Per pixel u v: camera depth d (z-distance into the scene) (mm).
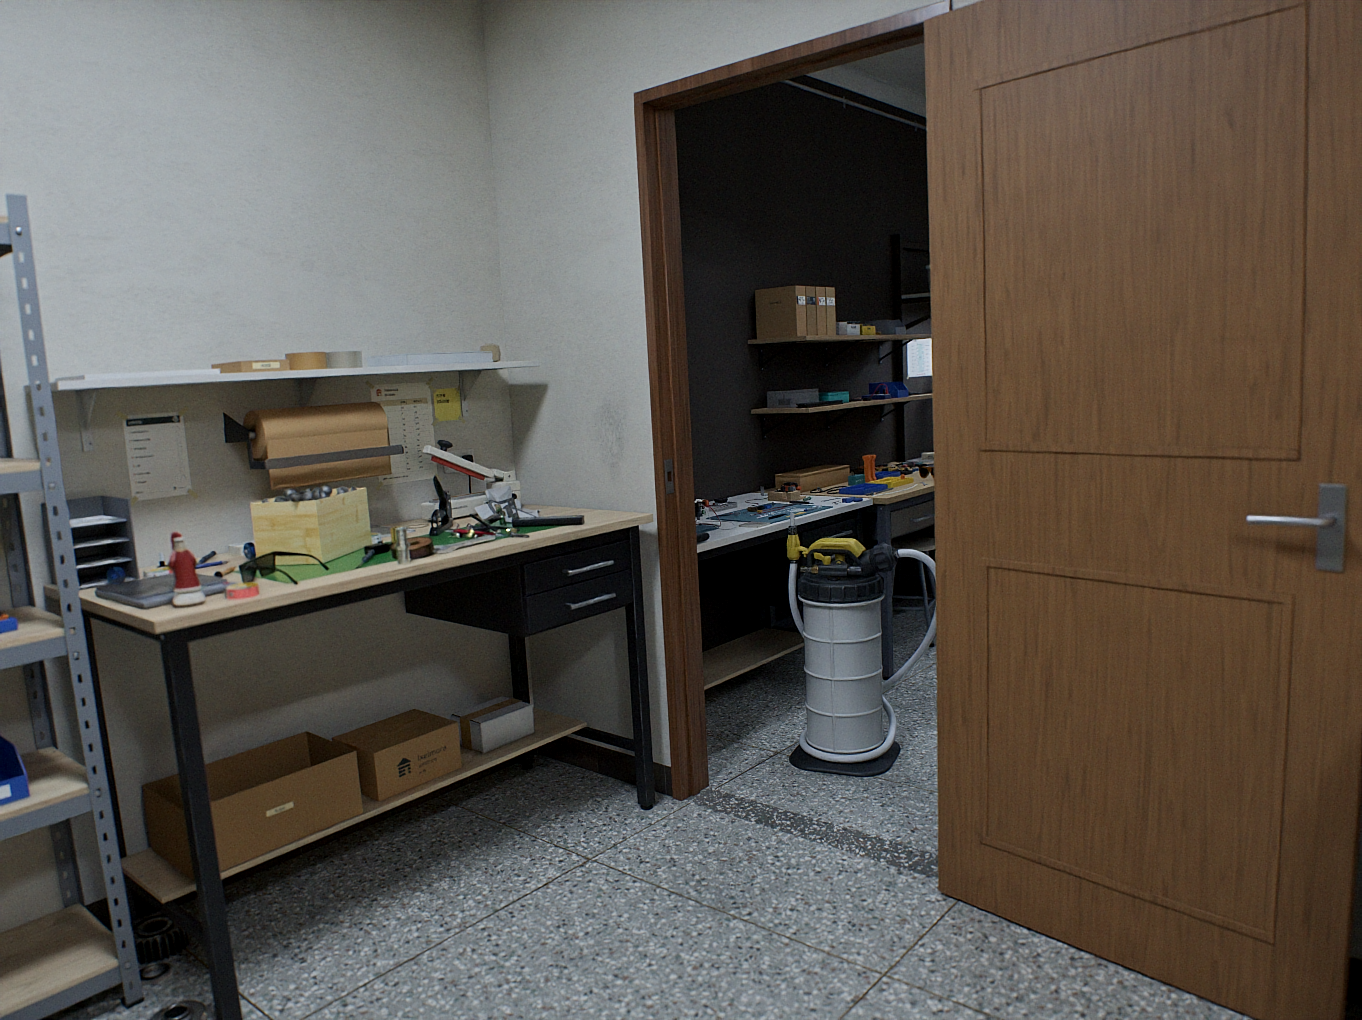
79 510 2272
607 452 3010
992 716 2217
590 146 2874
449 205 3043
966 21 2030
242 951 2296
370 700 2926
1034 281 2001
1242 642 1789
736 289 4170
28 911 2243
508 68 3051
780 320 4153
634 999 2055
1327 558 1659
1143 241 1825
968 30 2029
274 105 2596
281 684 2707
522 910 2430
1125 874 2021
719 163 4038
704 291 4009
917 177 5341
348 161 2773
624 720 3134
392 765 2616
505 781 3228
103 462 2327
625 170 2800
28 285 1876
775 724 3615
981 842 2283
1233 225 1704
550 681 3345
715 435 4114
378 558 2346
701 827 2829
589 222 2920
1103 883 2057
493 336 3204
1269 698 1765
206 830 1933
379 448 2671
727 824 2839
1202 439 1795
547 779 3227
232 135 2516
